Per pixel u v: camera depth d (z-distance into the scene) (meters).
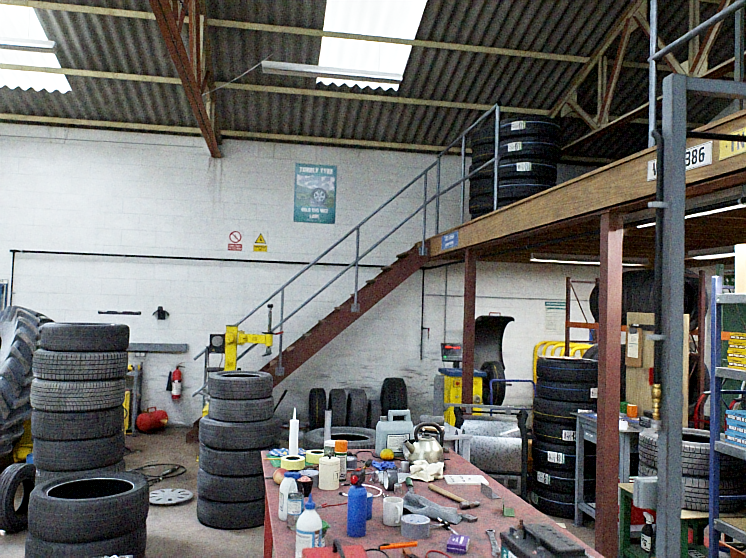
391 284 8.245
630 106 8.341
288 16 6.679
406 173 9.262
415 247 9.102
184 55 5.166
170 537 4.659
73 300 8.459
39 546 3.387
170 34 4.769
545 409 5.508
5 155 8.380
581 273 9.659
